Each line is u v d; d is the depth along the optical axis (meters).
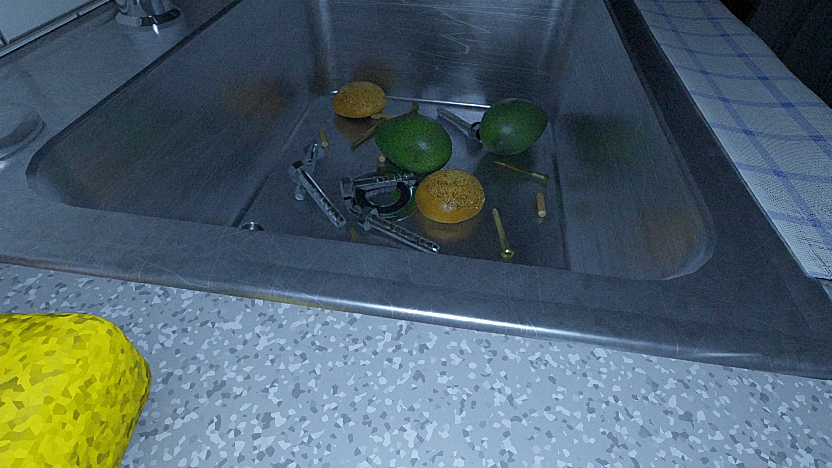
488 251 0.440
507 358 0.170
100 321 0.130
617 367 0.169
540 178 0.518
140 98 0.319
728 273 0.202
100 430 0.123
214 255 0.199
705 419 0.156
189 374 0.161
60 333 0.122
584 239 0.405
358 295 0.184
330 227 0.456
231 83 0.431
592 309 0.184
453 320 0.178
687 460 0.146
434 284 0.191
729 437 0.152
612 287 0.193
